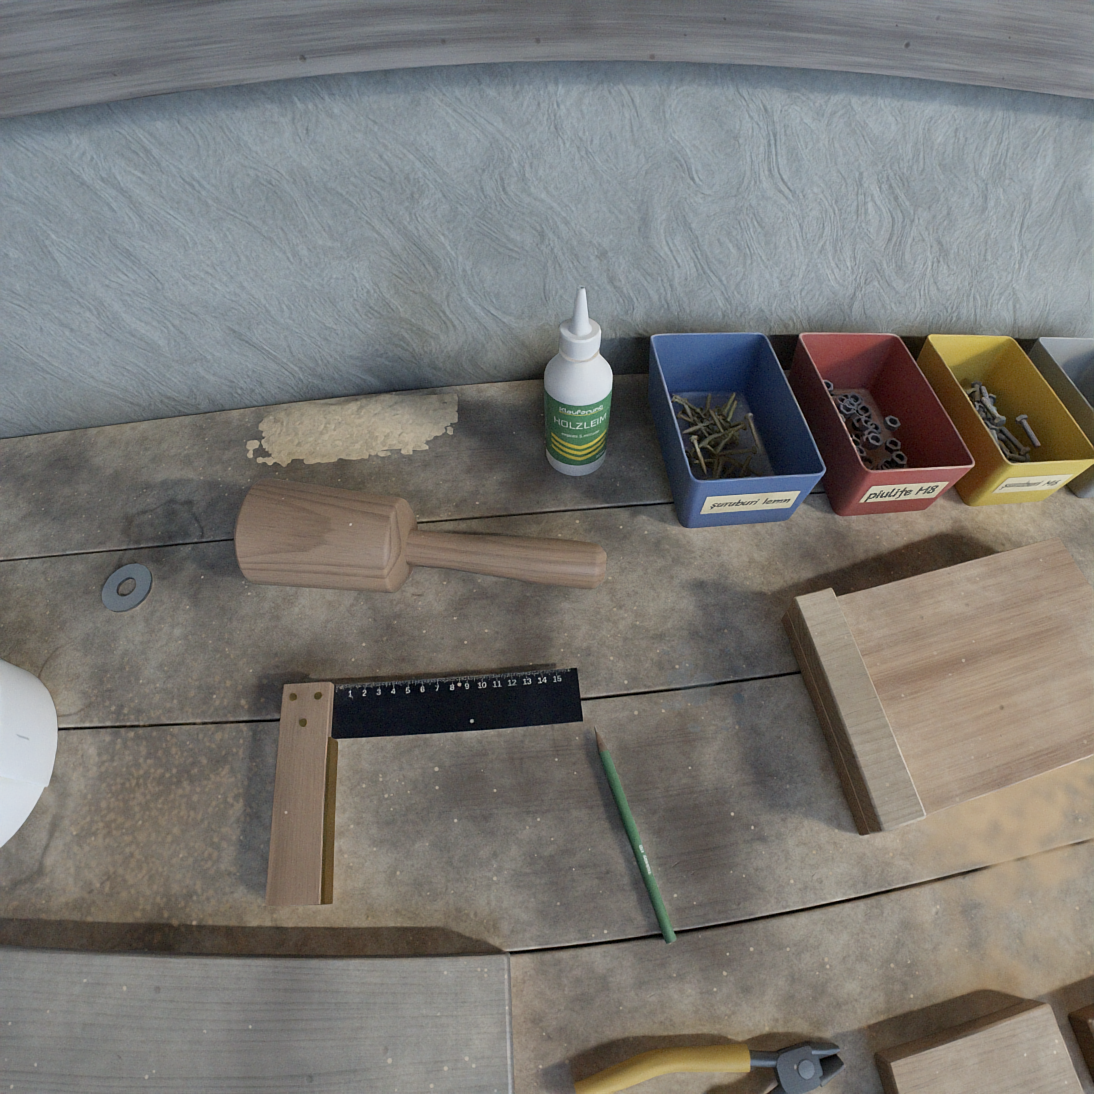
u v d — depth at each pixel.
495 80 0.327
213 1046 0.261
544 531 0.462
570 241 0.433
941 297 0.503
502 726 0.374
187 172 0.344
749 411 0.530
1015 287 0.495
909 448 0.497
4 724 0.319
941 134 0.372
